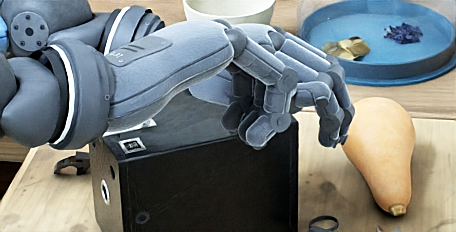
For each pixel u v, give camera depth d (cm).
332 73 85.1
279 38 85.5
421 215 99.3
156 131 91.1
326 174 105.2
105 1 144.7
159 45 71.2
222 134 90.5
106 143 89.7
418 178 104.3
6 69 64.9
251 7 131.6
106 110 67.9
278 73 74.5
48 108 65.4
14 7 87.8
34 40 87.7
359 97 121.8
